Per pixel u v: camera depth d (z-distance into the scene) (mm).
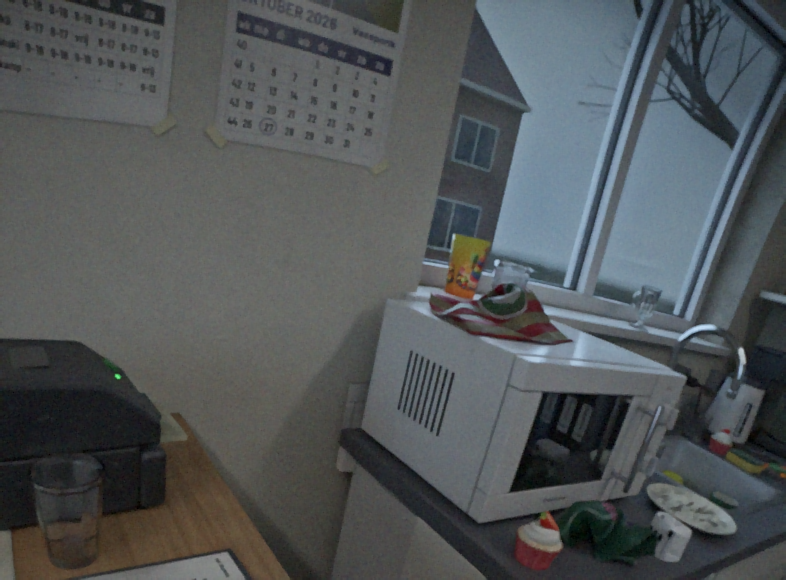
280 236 853
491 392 757
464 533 812
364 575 1137
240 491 1082
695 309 1687
